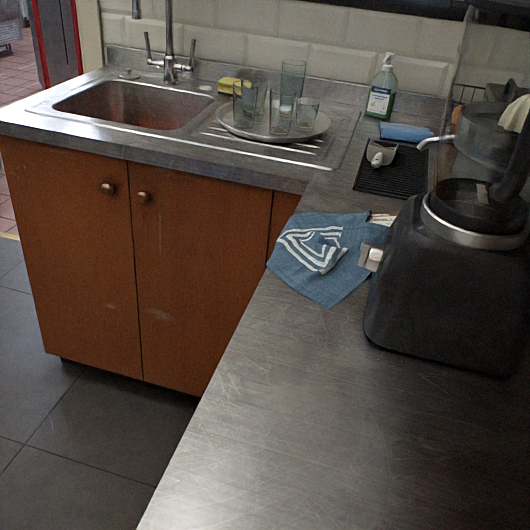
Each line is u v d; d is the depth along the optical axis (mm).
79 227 1336
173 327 1439
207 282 1315
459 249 574
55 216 1339
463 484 505
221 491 478
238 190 1145
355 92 1495
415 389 604
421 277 591
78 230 1343
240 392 578
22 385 1682
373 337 647
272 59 1535
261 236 1193
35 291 1521
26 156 1260
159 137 1183
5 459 1459
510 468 525
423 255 583
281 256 808
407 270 595
